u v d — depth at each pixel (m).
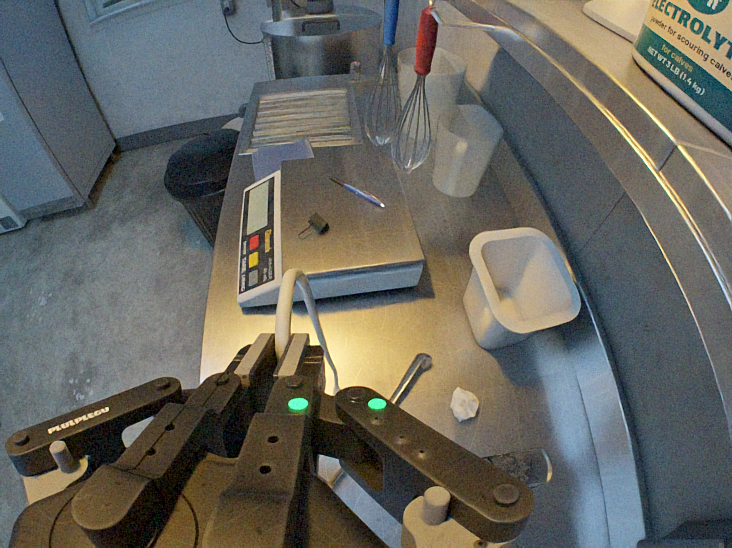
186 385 1.367
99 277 1.658
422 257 0.555
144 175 2.138
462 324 0.599
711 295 0.096
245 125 0.927
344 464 0.087
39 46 1.100
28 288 1.587
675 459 0.291
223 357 0.554
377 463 0.086
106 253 1.754
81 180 1.774
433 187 0.787
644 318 0.392
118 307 1.560
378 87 1.056
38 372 1.298
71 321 1.491
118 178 2.136
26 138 1.247
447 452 0.065
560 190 0.590
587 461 0.449
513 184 0.737
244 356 0.112
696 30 0.099
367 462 0.086
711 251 0.097
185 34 1.670
